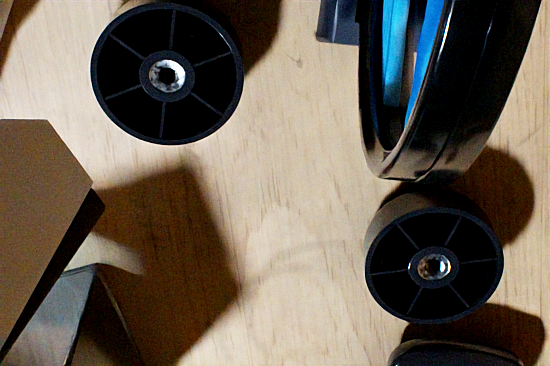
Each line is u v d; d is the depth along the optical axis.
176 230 0.450
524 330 0.475
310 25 0.404
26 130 0.060
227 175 0.437
